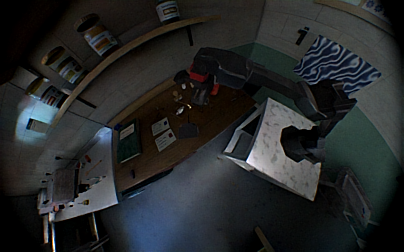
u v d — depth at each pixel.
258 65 0.122
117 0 0.112
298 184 0.184
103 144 0.456
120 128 0.455
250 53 0.824
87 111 0.314
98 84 0.287
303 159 0.221
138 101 0.527
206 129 0.391
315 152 0.187
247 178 0.836
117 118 0.497
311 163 0.202
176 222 0.657
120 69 0.323
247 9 0.356
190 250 0.416
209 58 0.128
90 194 0.250
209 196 0.810
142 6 0.176
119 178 0.314
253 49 0.768
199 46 0.486
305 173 0.194
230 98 0.457
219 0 0.269
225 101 0.452
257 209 0.597
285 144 0.283
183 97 0.524
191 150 0.352
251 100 0.425
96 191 0.266
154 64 0.425
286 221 0.388
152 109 0.525
